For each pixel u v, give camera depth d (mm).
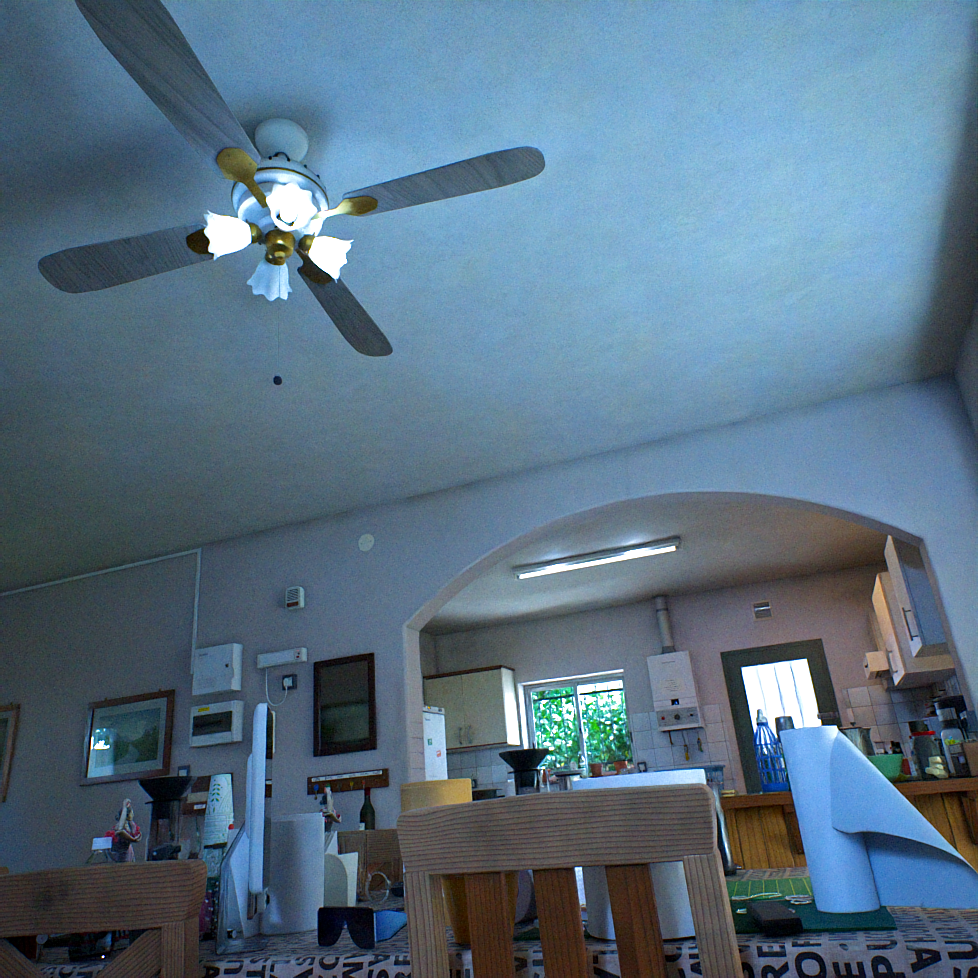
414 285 2637
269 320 2752
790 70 1970
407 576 4231
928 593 3997
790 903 1253
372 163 2132
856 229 2562
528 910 1321
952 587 3277
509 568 5879
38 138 1974
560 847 987
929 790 2879
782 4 1803
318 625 4338
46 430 3349
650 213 2407
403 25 1771
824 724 6421
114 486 3933
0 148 1994
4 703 4999
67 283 2069
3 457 3546
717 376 3395
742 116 2091
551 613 7402
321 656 4269
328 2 1708
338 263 1924
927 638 3937
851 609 6611
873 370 3465
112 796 4478
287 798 4078
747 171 2278
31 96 1864
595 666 7240
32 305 2574
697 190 2332
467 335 2940
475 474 4170
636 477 3933
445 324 2862
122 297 2572
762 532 5562
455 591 4244
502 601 6810
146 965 1172
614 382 3368
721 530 5440
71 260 2007
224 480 3975
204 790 4263
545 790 7054
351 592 4327
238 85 1878
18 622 5180
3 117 1911
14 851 4606
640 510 4918
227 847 1576
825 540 5880
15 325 2665
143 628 4782
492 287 2682
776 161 2252
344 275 2558
